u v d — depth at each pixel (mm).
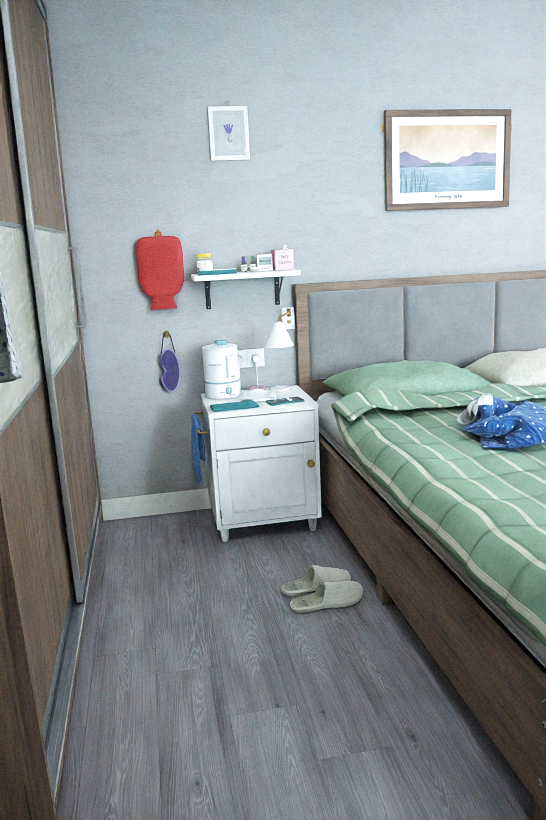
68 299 2660
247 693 1879
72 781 1586
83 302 2818
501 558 1416
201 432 2705
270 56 2823
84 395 2931
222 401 2887
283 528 2961
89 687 1935
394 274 3149
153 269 2878
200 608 2337
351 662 1995
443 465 1927
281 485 2822
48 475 2013
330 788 1532
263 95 2854
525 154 3135
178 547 2823
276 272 2838
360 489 2384
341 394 2972
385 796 1501
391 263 3134
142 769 1616
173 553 2770
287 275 2850
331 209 3022
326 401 2947
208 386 2926
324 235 3044
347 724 1737
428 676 1912
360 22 2859
